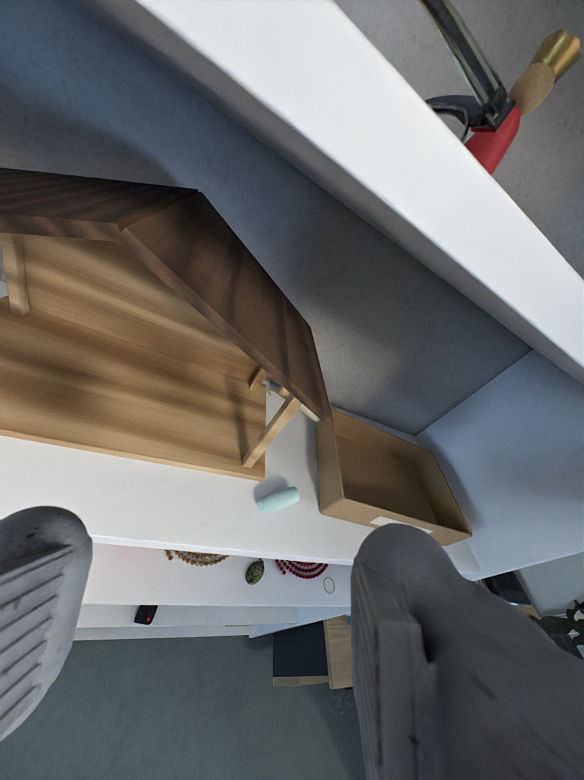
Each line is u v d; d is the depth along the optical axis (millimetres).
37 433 218
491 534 402
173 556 451
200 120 233
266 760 759
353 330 393
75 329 310
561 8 202
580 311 89
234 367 386
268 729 804
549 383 404
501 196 64
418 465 494
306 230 299
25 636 61
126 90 218
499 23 206
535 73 135
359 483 388
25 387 237
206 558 469
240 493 284
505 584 1119
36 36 196
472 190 63
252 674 871
